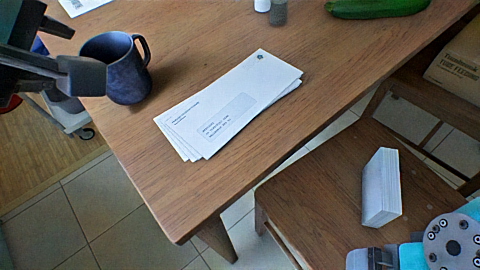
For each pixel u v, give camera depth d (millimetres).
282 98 455
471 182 885
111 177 1227
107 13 630
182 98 470
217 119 432
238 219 1085
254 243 1031
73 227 1112
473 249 171
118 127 444
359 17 544
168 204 366
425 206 626
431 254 195
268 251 1013
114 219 1119
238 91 462
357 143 729
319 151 723
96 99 482
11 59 148
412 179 664
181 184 381
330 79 471
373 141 729
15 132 1409
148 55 482
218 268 992
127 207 1144
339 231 609
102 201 1166
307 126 420
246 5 611
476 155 1168
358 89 454
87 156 1293
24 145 1359
